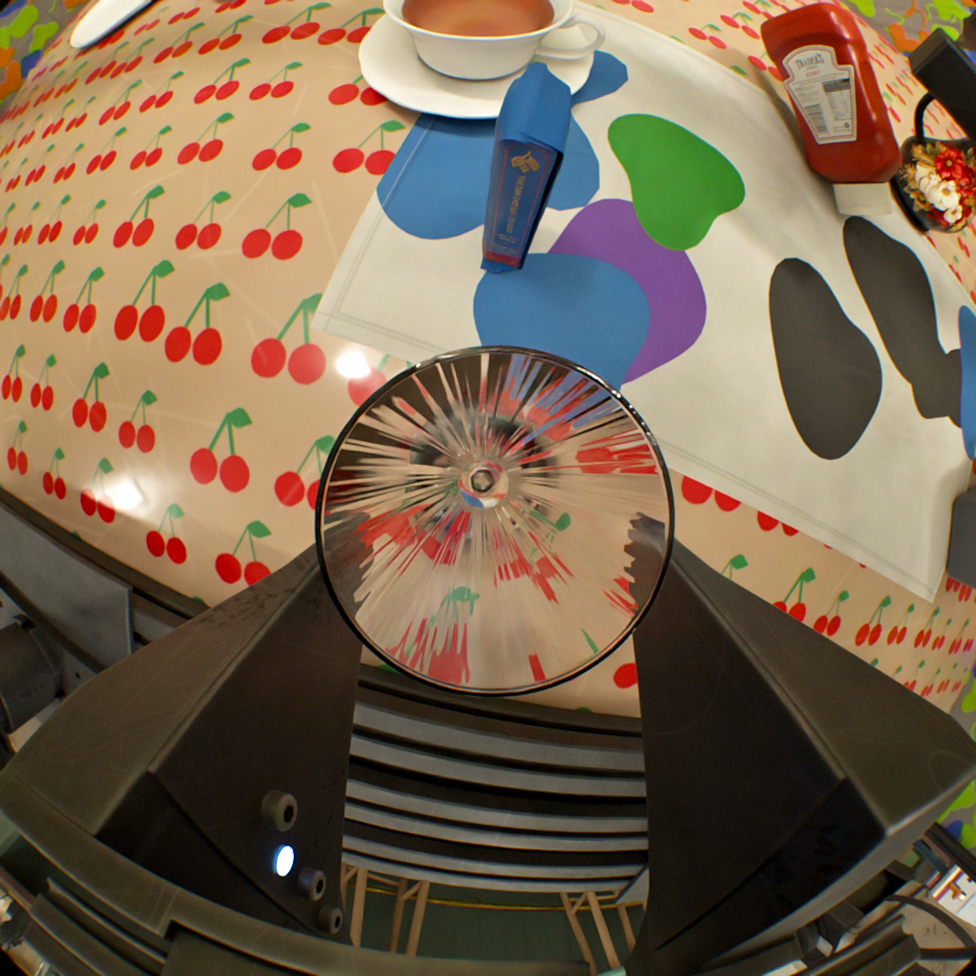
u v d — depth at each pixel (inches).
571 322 8.54
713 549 9.36
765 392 8.97
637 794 8.36
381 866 8.29
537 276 8.39
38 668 5.78
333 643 2.74
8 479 7.91
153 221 7.55
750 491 9.22
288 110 7.45
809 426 9.15
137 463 8.29
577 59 7.10
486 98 7.34
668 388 8.82
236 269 7.96
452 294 8.34
